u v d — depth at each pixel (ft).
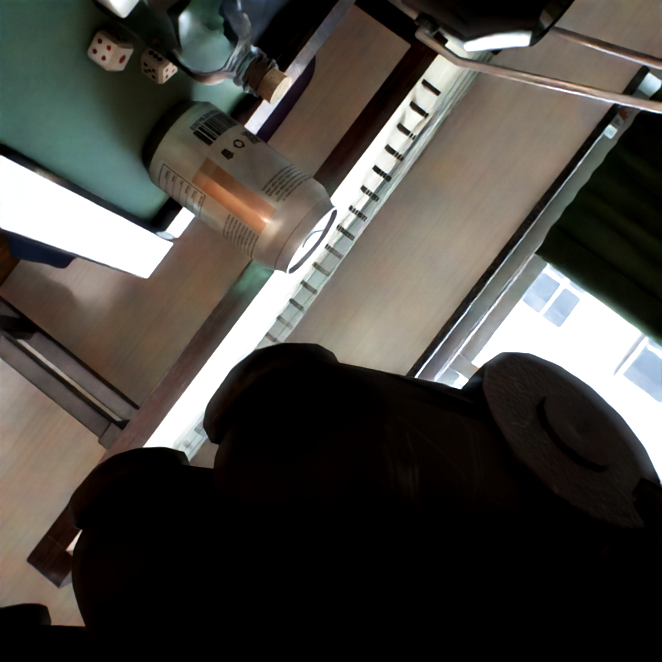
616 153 6.388
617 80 6.776
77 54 1.542
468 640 0.221
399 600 0.196
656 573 0.198
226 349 5.860
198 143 1.941
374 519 0.177
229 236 1.987
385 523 0.178
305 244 1.997
